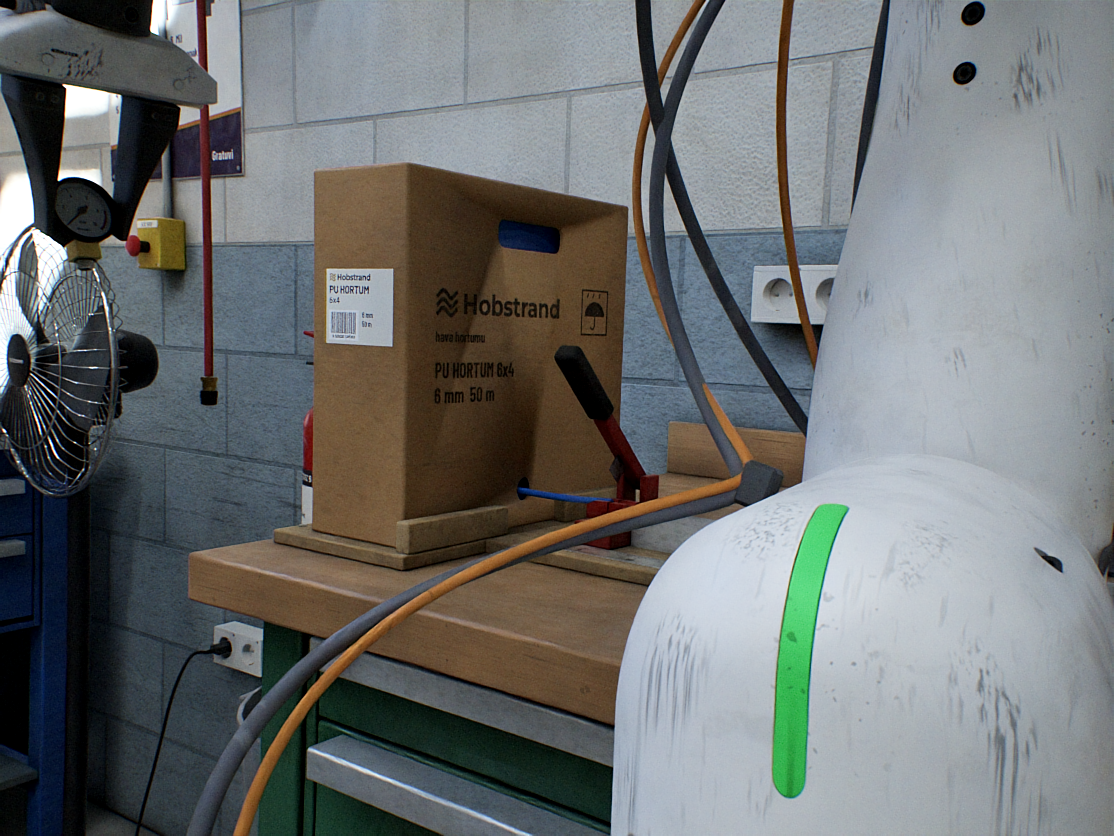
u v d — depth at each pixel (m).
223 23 1.987
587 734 0.662
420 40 1.706
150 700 2.279
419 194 0.829
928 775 0.248
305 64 1.870
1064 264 0.409
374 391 0.856
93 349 1.520
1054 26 0.406
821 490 0.312
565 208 0.974
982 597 0.260
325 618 0.780
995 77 0.412
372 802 0.784
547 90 1.562
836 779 0.252
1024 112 0.409
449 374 0.872
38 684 2.164
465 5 1.645
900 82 0.440
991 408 0.410
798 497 0.300
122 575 2.317
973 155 0.414
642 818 0.290
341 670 0.351
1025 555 0.302
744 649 0.260
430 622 0.716
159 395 2.199
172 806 2.248
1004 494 0.367
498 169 1.627
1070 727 0.260
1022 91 0.409
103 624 2.371
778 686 0.255
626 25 1.475
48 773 2.187
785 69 0.452
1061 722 0.258
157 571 2.240
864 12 1.278
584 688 0.641
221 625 2.062
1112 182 0.418
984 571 0.267
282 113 1.915
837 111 1.303
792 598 0.258
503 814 0.723
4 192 2.494
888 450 0.427
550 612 0.724
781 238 1.355
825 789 0.253
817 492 0.307
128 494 2.287
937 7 0.424
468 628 0.695
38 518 2.121
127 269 2.235
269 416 1.995
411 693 0.754
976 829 0.251
